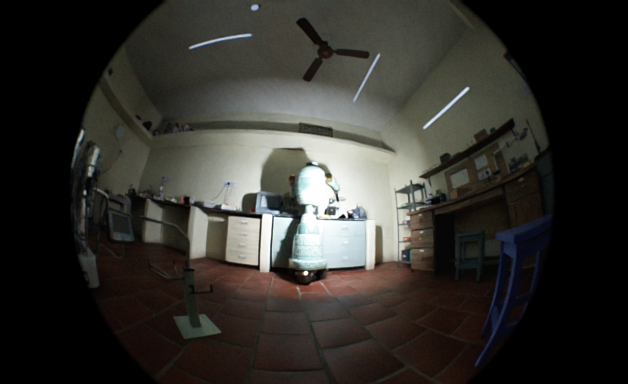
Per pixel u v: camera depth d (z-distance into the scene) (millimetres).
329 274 1898
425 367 152
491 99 585
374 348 375
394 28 994
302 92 2503
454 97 1219
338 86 2325
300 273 1425
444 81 1297
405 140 2538
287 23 1141
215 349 281
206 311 545
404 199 2564
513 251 110
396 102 2460
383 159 3033
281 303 902
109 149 776
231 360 254
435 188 1831
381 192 2985
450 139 1483
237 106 2723
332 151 2895
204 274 1175
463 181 1302
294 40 1445
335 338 496
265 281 1400
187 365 120
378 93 2344
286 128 2976
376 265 2374
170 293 540
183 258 1501
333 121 3259
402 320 551
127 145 1338
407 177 2507
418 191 2208
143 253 938
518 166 395
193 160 2424
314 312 792
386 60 1612
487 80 503
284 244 1995
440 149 1703
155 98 1680
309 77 1843
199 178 2369
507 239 144
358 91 2355
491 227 805
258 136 2441
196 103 2353
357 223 2266
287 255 1962
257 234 1984
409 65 1559
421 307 627
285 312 770
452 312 413
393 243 2730
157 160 2218
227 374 174
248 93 2424
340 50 1361
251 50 1524
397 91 2187
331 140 2594
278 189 2609
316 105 2834
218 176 2457
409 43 1154
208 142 2465
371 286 1274
